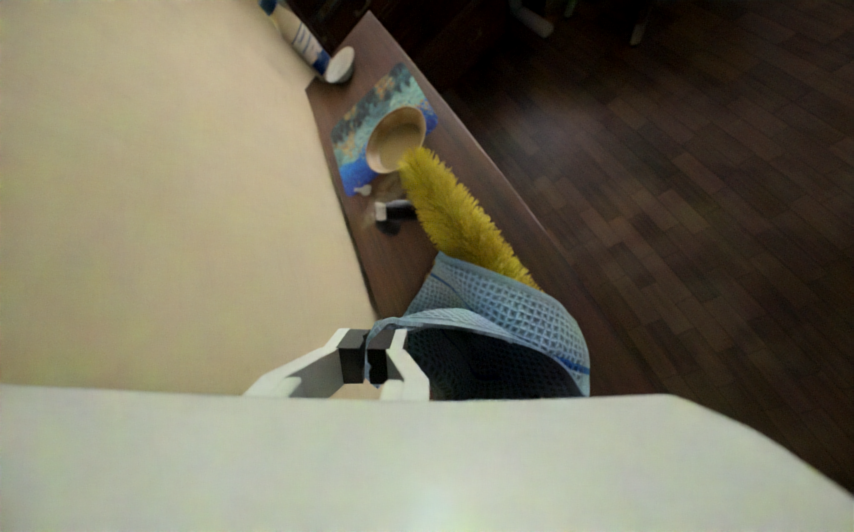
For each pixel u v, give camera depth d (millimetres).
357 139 486
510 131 1162
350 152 490
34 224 127
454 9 971
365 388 292
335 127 535
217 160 275
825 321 598
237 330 199
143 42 264
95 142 174
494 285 219
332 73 561
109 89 204
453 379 154
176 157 230
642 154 877
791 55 704
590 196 946
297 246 322
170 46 301
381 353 79
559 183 1013
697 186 782
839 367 574
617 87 953
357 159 474
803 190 654
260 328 218
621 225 879
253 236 266
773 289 658
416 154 298
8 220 120
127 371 132
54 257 128
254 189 305
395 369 70
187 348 163
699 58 827
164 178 209
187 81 297
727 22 799
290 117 515
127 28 254
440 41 1062
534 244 286
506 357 214
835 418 563
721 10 812
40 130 149
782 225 667
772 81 720
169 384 145
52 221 135
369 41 533
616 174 911
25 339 107
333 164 515
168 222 194
